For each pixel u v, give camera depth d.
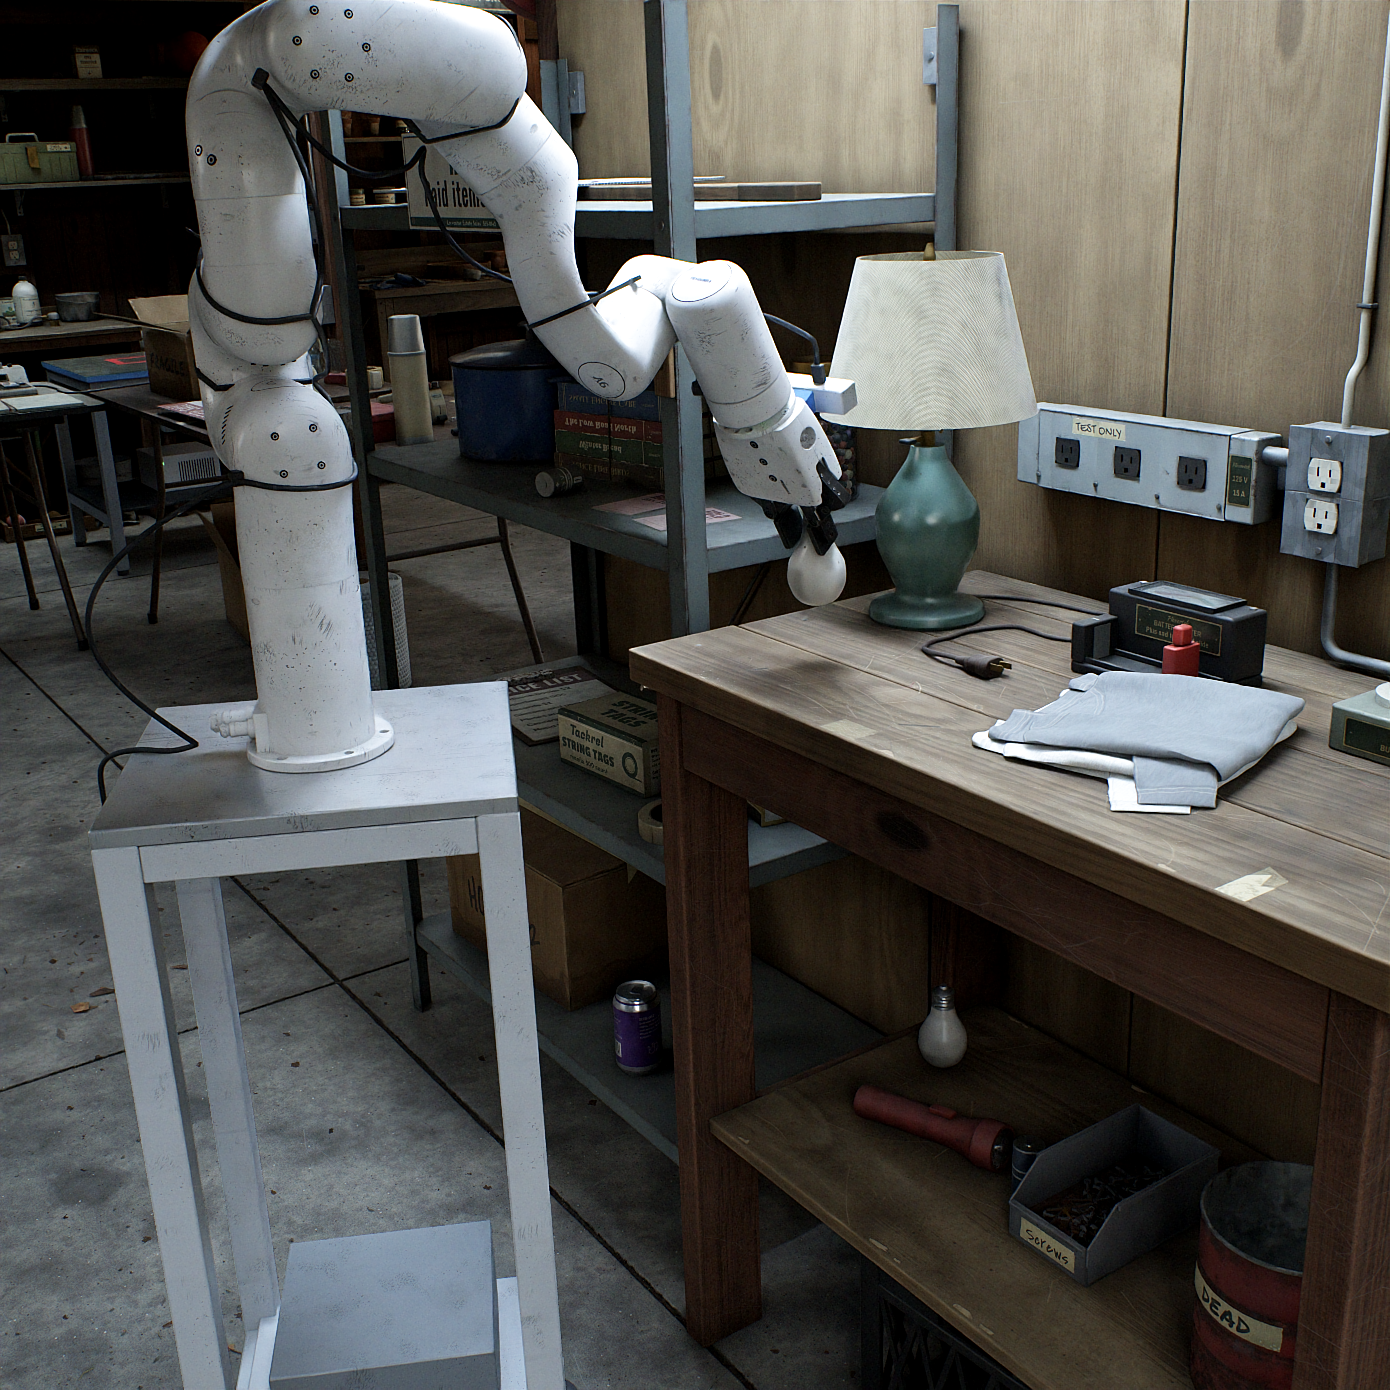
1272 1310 1.330
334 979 2.882
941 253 1.724
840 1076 1.931
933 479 1.699
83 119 6.663
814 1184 1.731
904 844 1.419
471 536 6.241
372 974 2.887
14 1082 2.586
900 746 1.395
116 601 5.491
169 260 7.111
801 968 2.490
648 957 2.484
